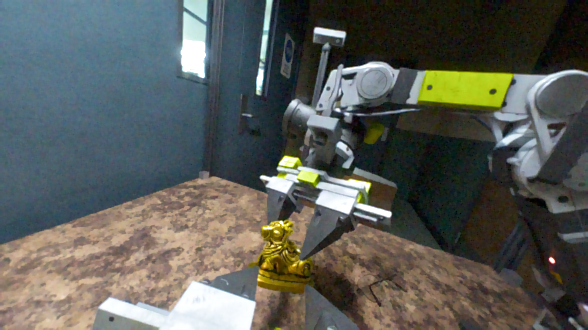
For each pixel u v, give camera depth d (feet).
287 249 0.724
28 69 1.202
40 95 1.270
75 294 0.963
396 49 9.039
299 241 1.663
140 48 1.735
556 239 0.732
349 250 1.668
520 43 5.267
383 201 5.531
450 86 0.726
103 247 1.253
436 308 1.261
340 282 1.320
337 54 9.898
